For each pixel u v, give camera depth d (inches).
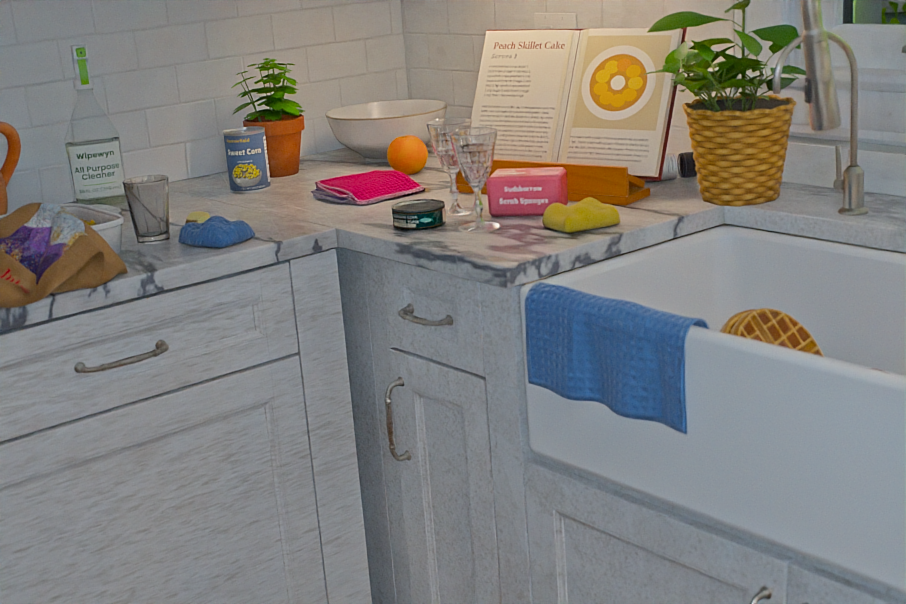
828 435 56.92
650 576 69.50
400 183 91.01
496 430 76.51
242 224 80.58
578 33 88.56
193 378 78.70
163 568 80.00
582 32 88.24
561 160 87.40
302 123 100.92
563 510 73.41
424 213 79.85
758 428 59.97
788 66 77.98
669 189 86.51
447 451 81.50
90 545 76.58
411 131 101.62
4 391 71.66
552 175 80.74
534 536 76.05
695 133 80.39
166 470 78.96
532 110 89.50
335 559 88.10
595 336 66.76
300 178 100.02
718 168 79.87
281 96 98.91
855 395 55.31
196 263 76.73
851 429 55.89
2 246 73.92
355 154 108.72
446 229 80.00
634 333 64.13
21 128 94.21
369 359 86.95
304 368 83.81
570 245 73.96
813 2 66.07
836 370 55.85
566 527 74.07
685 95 91.08
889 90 77.76
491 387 75.91
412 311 80.17
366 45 111.91
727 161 79.38
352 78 111.59
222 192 96.86
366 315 85.98
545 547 75.48
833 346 76.29
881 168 80.31
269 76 100.54
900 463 54.33
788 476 59.24
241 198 94.12
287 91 99.72
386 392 82.46
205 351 78.98
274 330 81.77
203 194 96.65
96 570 77.11
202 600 82.19
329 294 84.06
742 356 59.70
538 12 100.48
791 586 61.44
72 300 72.22
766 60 84.73
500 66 91.66
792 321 73.18
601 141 85.76
